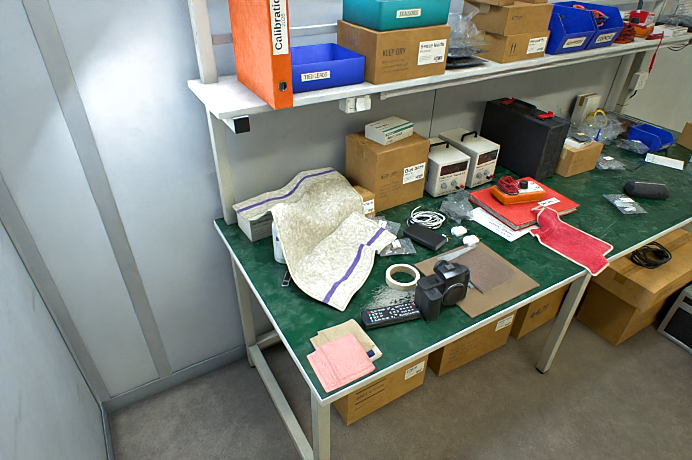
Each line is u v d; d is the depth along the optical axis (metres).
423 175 1.641
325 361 1.048
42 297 1.375
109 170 1.319
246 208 1.448
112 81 1.203
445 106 1.882
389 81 1.289
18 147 1.171
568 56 1.622
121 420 1.778
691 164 1.989
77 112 1.197
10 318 1.033
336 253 1.378
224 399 1.863
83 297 1.488
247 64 1.172
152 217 1.466
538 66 1.601
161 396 1.870
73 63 1.138
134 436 1.723
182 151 1.402
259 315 1.963
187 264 1.631
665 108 2.894
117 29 1.148
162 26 1.196
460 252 1.408
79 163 1.267
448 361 1.939
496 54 1.497
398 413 1.823
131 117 1.275
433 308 1.141
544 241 1.476
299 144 1.610
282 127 1.539
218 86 1.235
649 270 1.865
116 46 1.166
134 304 1.601
